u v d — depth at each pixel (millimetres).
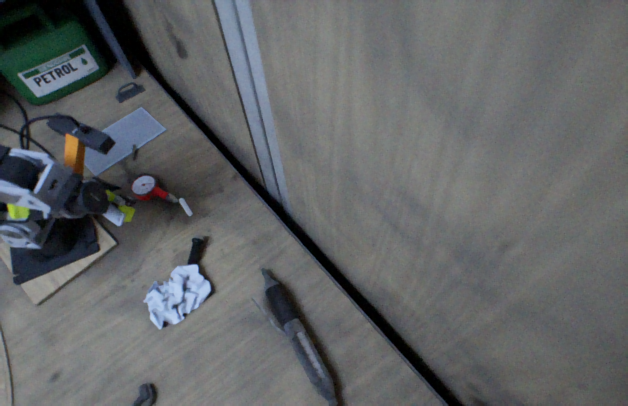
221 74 758
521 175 307
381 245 619
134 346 783
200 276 837
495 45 259
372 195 540
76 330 803
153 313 796
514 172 311
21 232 757
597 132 238
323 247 903
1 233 755
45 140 1067
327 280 841
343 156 541
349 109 456
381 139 439
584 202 275
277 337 784
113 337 793
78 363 770
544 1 219
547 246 329
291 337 752
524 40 241
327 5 375
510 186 323
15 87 1077
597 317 330
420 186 431
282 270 855
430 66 316
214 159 1014
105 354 777
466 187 369
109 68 1208
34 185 671
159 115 1100
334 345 773
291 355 766
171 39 903
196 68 876
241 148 975
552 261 334
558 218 302
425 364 803
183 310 808
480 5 251
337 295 823
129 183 985
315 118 541
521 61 251
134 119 1090
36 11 1015
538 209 313
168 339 788
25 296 843
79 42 1078
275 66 546
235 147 1020
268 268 859
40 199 635
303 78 501
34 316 820
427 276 551
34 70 1050
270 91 613
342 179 590
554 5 216
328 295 824
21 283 844
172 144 1044
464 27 269
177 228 916
